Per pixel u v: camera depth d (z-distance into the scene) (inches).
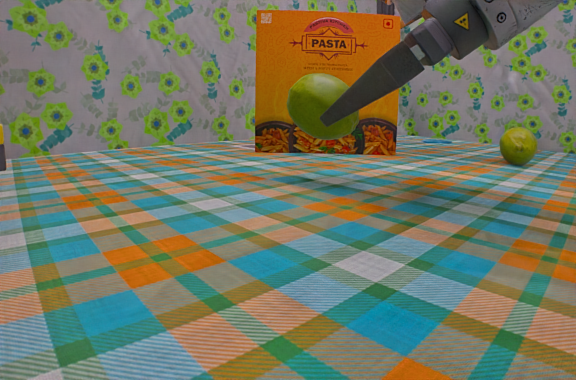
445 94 36.19
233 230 7.59
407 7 10.23
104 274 5.23
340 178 13.60
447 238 7.22
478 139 34.20
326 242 7.02
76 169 14.49
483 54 32.46
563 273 5.31
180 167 15.39
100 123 21.02
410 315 4.39
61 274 5.07
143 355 3.45
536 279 5.17
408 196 10.90
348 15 19.35
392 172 15.17
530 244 6.72
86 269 5.34
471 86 33.95
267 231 7.59
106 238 6.76
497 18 8.86
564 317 4.03
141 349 3.55
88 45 19.57
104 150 21.42
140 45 21.92
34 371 2.98
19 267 5.14
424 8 10.06
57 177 12.67
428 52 8.84
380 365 3.45
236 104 28.10
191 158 18.18
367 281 5.38
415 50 8.99
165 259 5.97
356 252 6.52
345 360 3.55
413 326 4.14
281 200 10.18
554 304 4.37
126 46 21.27
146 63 22.46
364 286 5.22
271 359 3.55
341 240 7.13
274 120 20.53
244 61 27.93
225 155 19.49
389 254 6.42
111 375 3.08
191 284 5.14
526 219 8.46
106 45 20.35
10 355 3.15
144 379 3.09
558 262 5.76
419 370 3.33
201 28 24.79
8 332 3.51
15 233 6.62
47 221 7.53
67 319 3.92
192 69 24.92
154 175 13.46
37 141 18.45
